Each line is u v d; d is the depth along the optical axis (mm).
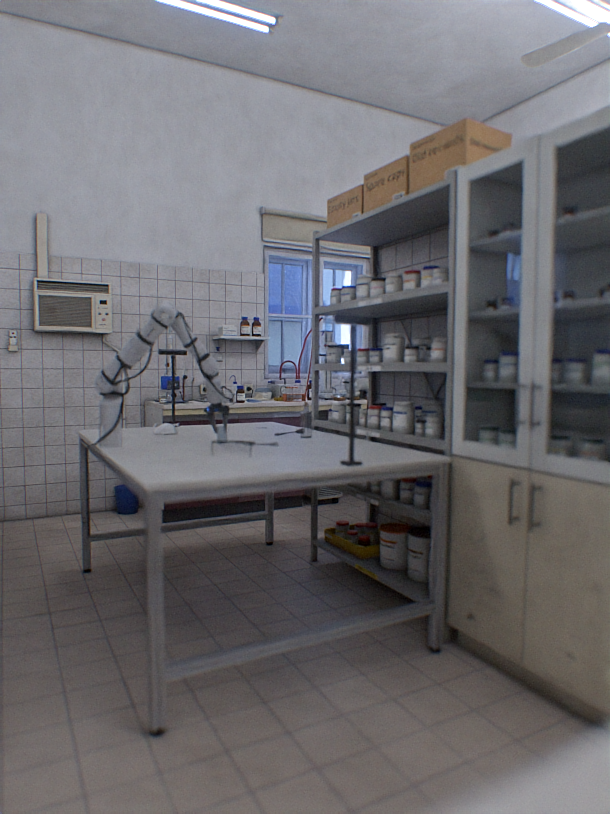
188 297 4822
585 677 1795
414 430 2880
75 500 4500
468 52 4575
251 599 2857
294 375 5419
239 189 4979
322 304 5512
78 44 4292
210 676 2129
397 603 2815
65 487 4459
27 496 4333
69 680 2085
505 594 2088
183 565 3348
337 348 3264
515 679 2108
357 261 5666
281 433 2979
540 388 1929
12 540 3791
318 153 5317
